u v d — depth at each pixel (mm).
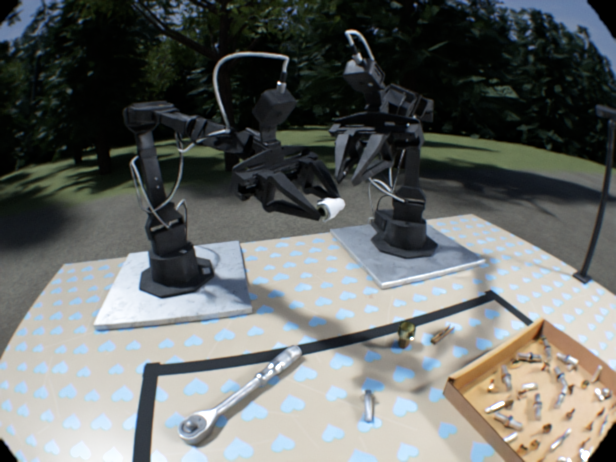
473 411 346
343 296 707
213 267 811
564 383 355
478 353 496
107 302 637
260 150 412
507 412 355
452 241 937
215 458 331
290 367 503
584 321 507
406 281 740
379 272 772
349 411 411
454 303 654
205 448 345
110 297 658
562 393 333
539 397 349
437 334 546
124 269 792
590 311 533
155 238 675
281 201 390
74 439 302
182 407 410
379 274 763
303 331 594
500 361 460
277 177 366
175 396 429
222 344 556
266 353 536
